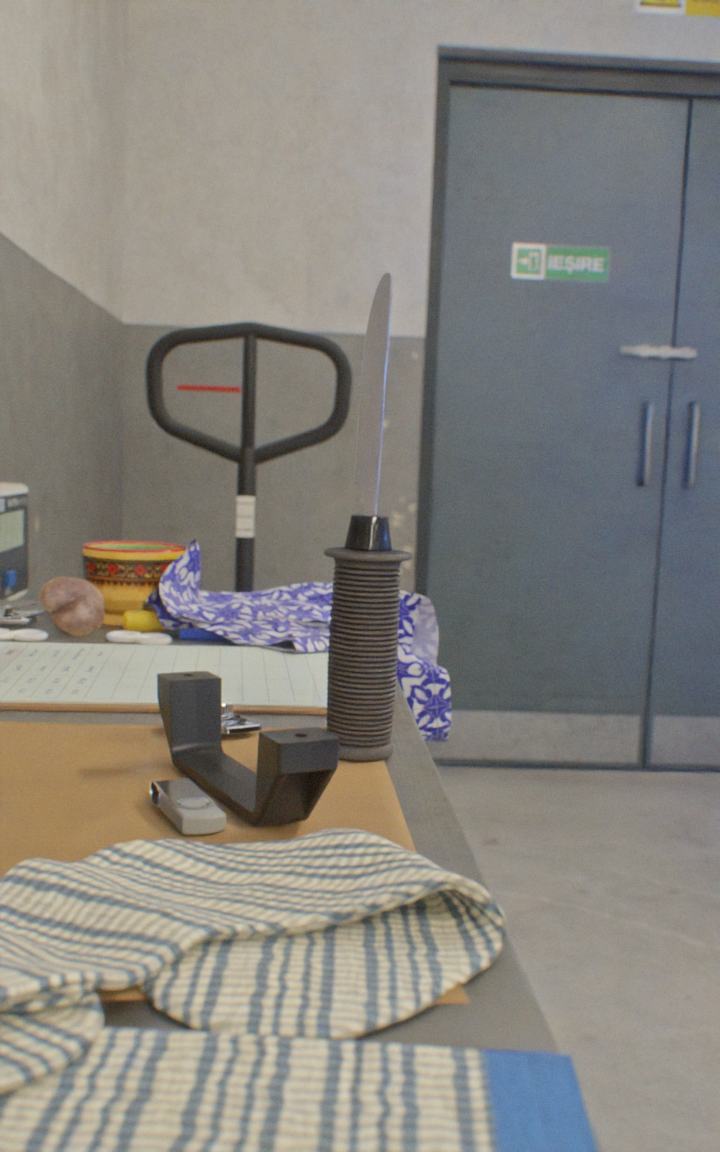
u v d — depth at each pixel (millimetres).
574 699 3860
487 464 3747
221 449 2064
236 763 566
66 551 2739
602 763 3898
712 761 3915
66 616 962
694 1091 1921
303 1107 278
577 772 3867
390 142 3483
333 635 610
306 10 3422
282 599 1090
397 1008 330
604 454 3758
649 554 3813
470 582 3794
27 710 695
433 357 3662
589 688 3861
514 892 2773
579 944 2489
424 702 1007
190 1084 286
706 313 3719
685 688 3878
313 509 3615
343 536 3631
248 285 3517
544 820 3337
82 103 2763
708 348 3734
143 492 3582
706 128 3644
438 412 3717
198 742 583
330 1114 276
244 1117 273
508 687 3847
